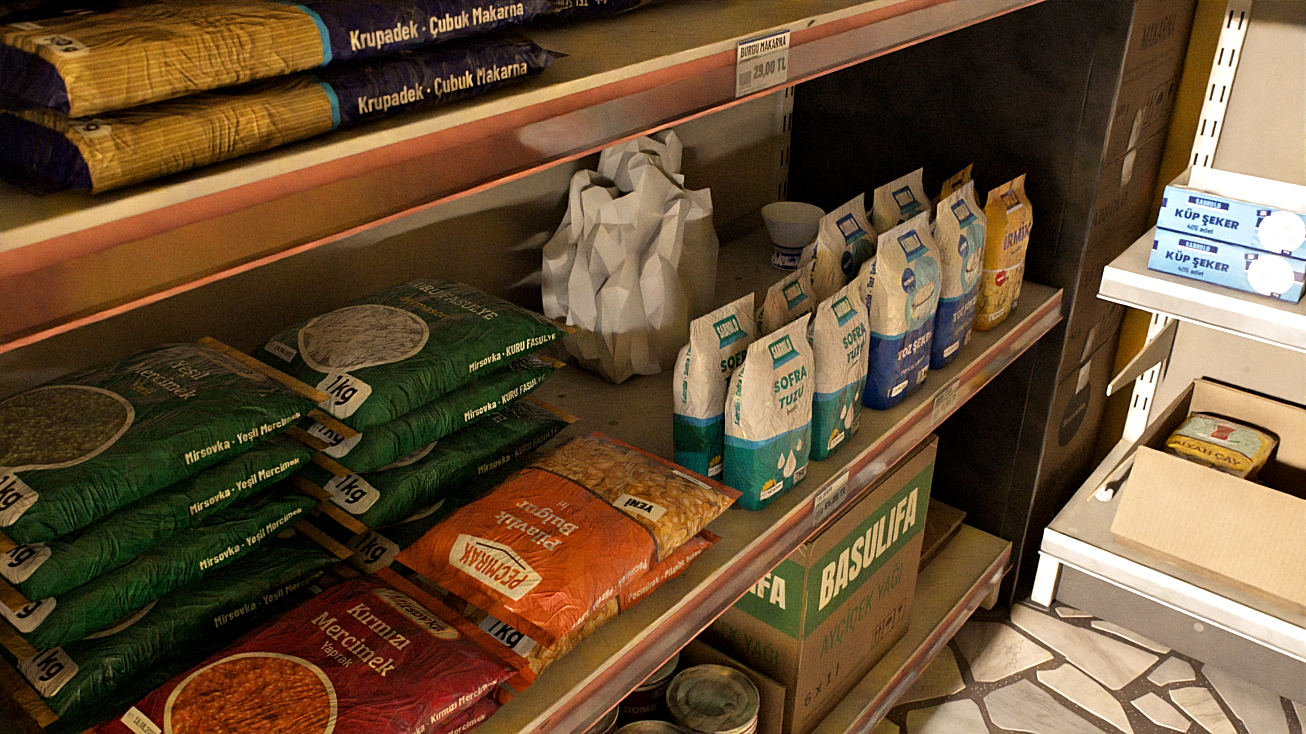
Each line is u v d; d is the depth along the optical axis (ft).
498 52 1.892
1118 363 6.101
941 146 4.866
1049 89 4.484
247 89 1.591
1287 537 4.639
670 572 2.916
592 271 3.850
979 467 5.320
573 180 3.859
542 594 2.540
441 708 2.285
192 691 2.236
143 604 2.408
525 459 3.246
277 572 2.609
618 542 2.676
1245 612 4.826
